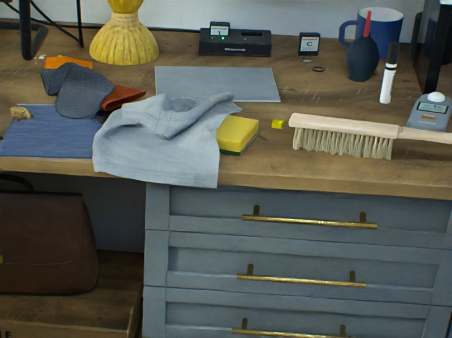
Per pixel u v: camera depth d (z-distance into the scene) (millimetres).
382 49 2175
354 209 1871
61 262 2303
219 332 2047
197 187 1856
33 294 2369
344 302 1984
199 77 2079
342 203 1865
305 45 2180
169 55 2170
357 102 2021
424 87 2046
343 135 1818
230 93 1980
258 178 1781
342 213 1878
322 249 1916
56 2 2283
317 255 1925
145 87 2038
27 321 2297
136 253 2532
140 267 2484
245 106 1987
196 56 2171
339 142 1839
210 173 1776
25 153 1800
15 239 2281
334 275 1959
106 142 1827
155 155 1806
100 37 2122
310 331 2041
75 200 2261
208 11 2273
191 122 1863
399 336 2035
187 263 1964
